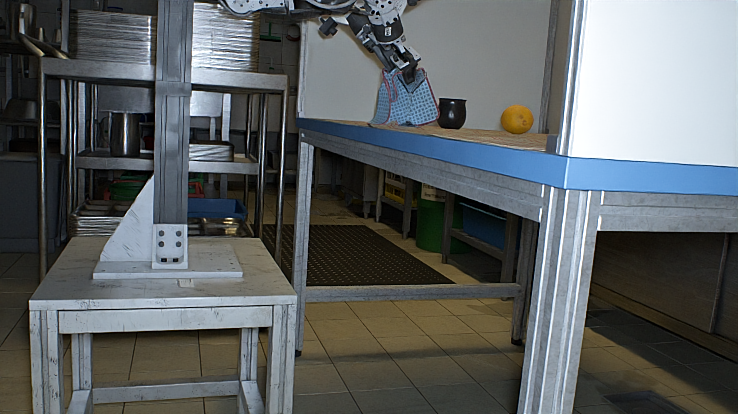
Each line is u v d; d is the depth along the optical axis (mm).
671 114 567
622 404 1806
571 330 596
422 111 1340
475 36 1989
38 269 2678
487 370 1939
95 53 1887
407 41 1927
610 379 1925
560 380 610
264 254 1270
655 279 2032
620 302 2203
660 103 561
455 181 807
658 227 605
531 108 2092
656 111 562
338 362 1924
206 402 1600
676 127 571
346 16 1287
